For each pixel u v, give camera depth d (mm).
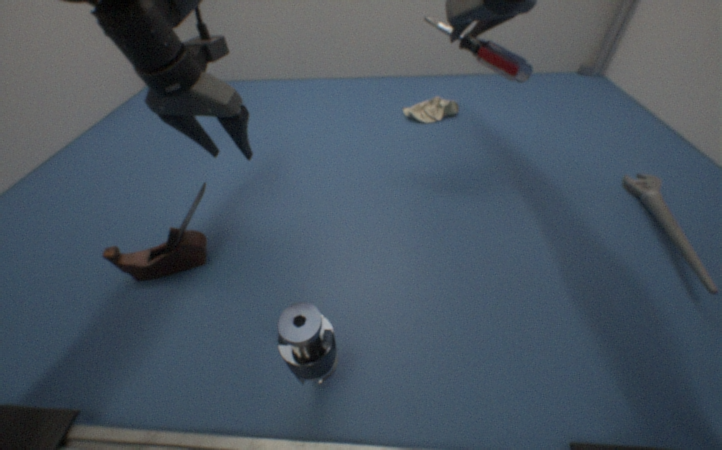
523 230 490
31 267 485
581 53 879
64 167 684
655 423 305
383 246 480
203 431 318
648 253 447
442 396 330
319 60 937
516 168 603
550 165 604
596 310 390
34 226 552
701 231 471
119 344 389
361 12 843
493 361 353
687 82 640
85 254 499
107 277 464
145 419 329
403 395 333
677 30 664
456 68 928
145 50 318
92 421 330
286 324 247
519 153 638
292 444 282
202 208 564
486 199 544
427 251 469
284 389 343
